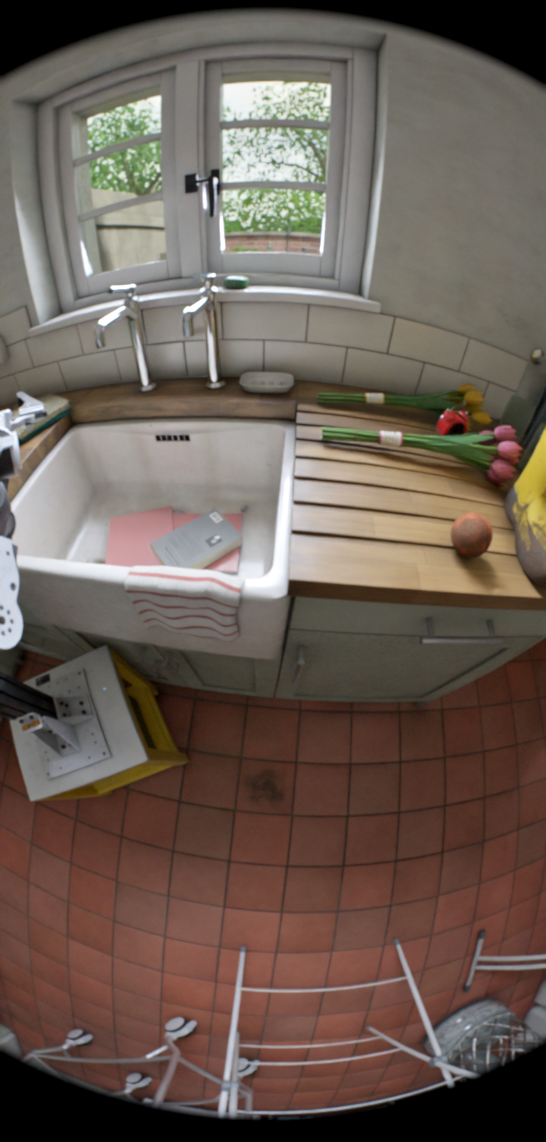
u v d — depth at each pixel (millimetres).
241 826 842
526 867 586
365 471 488
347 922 596
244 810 878
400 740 1017
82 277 551
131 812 839
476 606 382
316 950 523
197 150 273
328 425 571
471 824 776
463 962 355
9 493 500
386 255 425
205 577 407
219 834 820
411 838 783
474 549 354
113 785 791
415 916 572
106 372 699
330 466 492
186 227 459
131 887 656
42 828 732
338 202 398
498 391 617
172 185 363
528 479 379
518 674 1130
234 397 636
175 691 1126
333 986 396
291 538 410
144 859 735
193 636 537
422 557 389
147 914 593
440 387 656
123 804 854
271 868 748
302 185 371
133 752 594
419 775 928
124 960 431
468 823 781
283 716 1083
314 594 389
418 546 405
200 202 404
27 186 220
